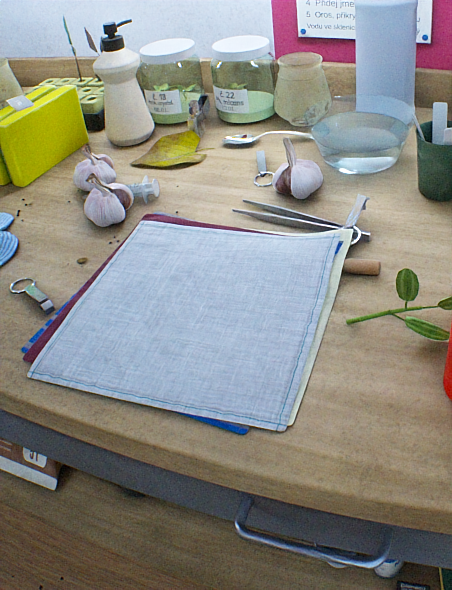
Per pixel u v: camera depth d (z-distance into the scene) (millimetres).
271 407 389
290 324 461
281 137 777
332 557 382
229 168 703
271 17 859
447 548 402
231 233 574
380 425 379
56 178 692
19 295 493
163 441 364
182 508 962
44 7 940
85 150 619
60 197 650
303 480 341
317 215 609
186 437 368
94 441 388
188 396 395
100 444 388
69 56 977
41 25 963
